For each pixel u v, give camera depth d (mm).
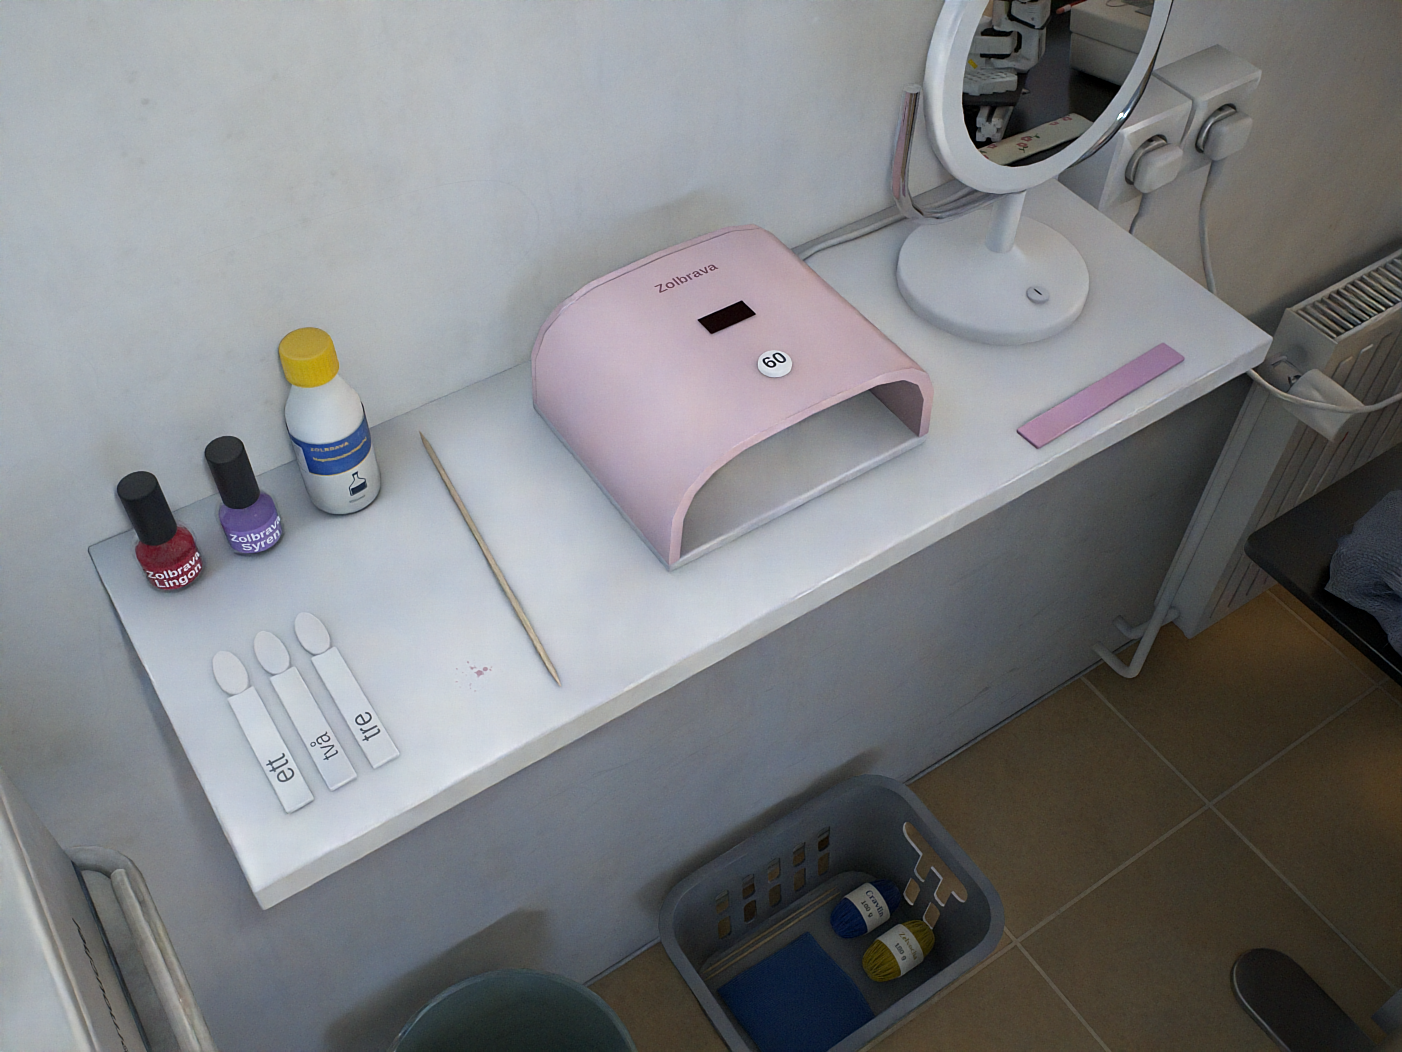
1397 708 1838
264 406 745
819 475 766
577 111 734
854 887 1656
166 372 694
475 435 794
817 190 889
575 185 768
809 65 810
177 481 744
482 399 814
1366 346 1387
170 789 915
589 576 728
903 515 758
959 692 1651
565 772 1215
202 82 604
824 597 739
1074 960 1605
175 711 670
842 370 720
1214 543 1601
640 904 1517
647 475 708
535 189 753
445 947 1309
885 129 888
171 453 729
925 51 860
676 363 722
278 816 634
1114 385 824
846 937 1596
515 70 694
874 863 1645
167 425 716
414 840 1143
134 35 573
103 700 823
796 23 782
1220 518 1575
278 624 705
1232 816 1730
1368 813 1735
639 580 726
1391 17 1169
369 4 624
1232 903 1654
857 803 1579
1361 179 1347
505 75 692
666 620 709
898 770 1709
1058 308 854
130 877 699
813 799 1548
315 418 698
